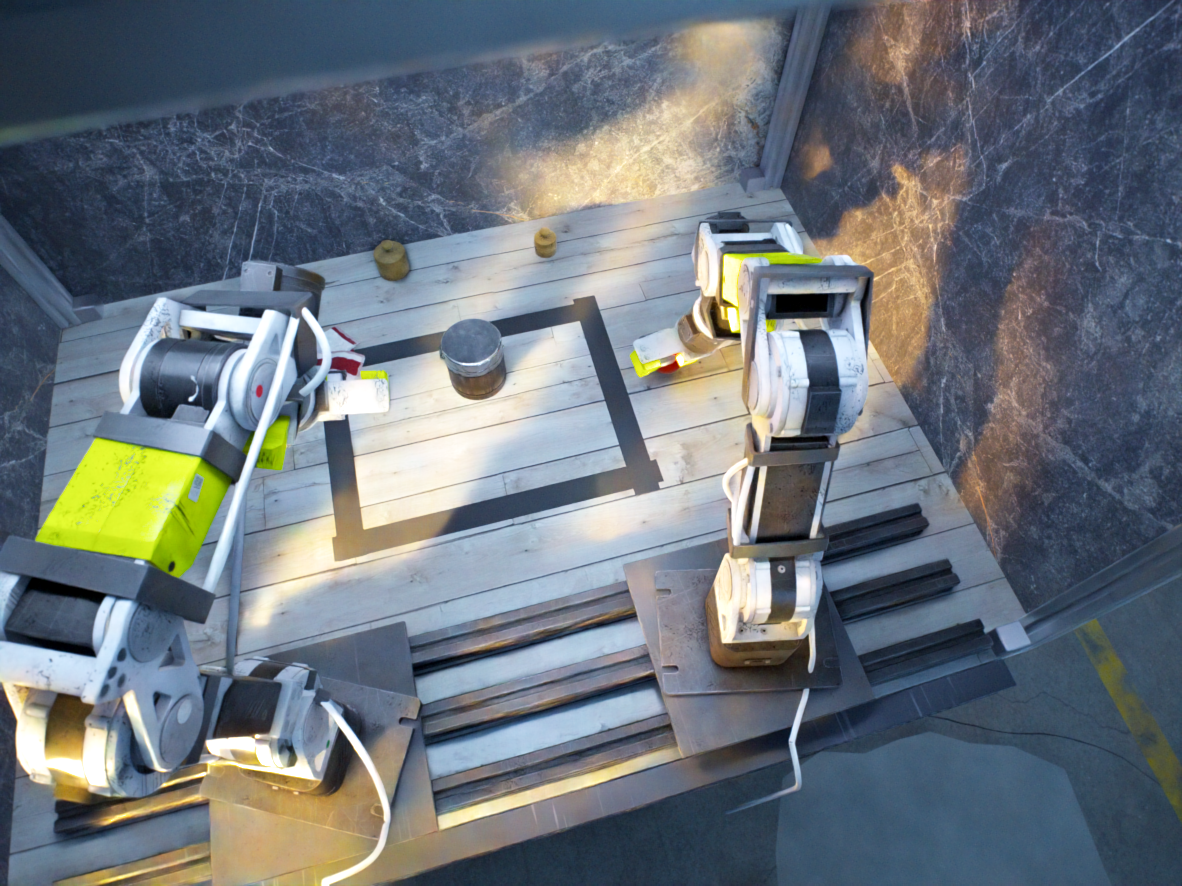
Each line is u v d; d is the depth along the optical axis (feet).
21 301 2.992
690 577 2.546
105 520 1.231
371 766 1.932
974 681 2.528
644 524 2.807
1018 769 5.024
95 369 3.146
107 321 3.280
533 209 3.563
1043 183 2.124
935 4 2.370
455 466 2.924
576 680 2.432
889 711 2.477
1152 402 1.936
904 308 2.954
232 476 1.386
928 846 4.783
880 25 2.670
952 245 2.582
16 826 2.252
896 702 2.492
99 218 2.956
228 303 1.526
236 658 2.534
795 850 4.771
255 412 1.425
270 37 0.189
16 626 1.135
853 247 3.217
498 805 2.313
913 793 4.947
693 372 3.166
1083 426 2.190
